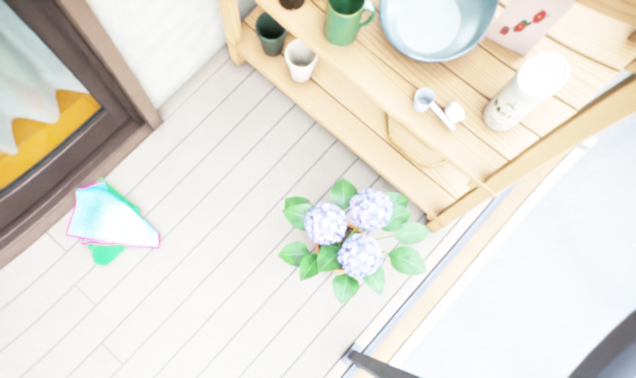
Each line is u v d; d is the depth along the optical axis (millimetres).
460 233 1179
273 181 1202
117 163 1206
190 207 1184
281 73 1160
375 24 894
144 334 1116
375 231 1177
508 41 873
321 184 1202
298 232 1174
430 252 1171
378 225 837
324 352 1112
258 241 1168
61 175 1176
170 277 1145
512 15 834
